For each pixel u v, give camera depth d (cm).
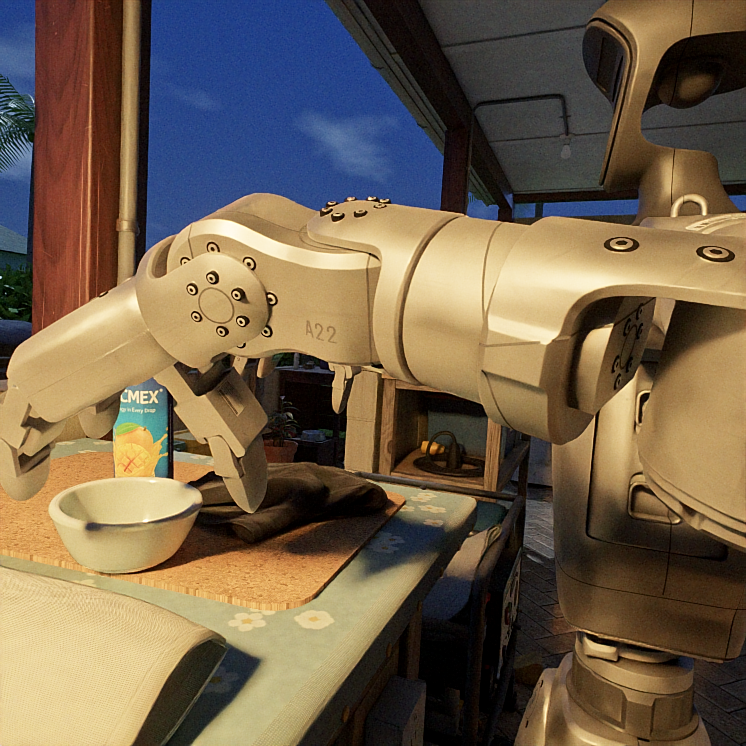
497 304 14.9
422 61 236.8
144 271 22.4
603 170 43.7
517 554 161.7
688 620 38.0
